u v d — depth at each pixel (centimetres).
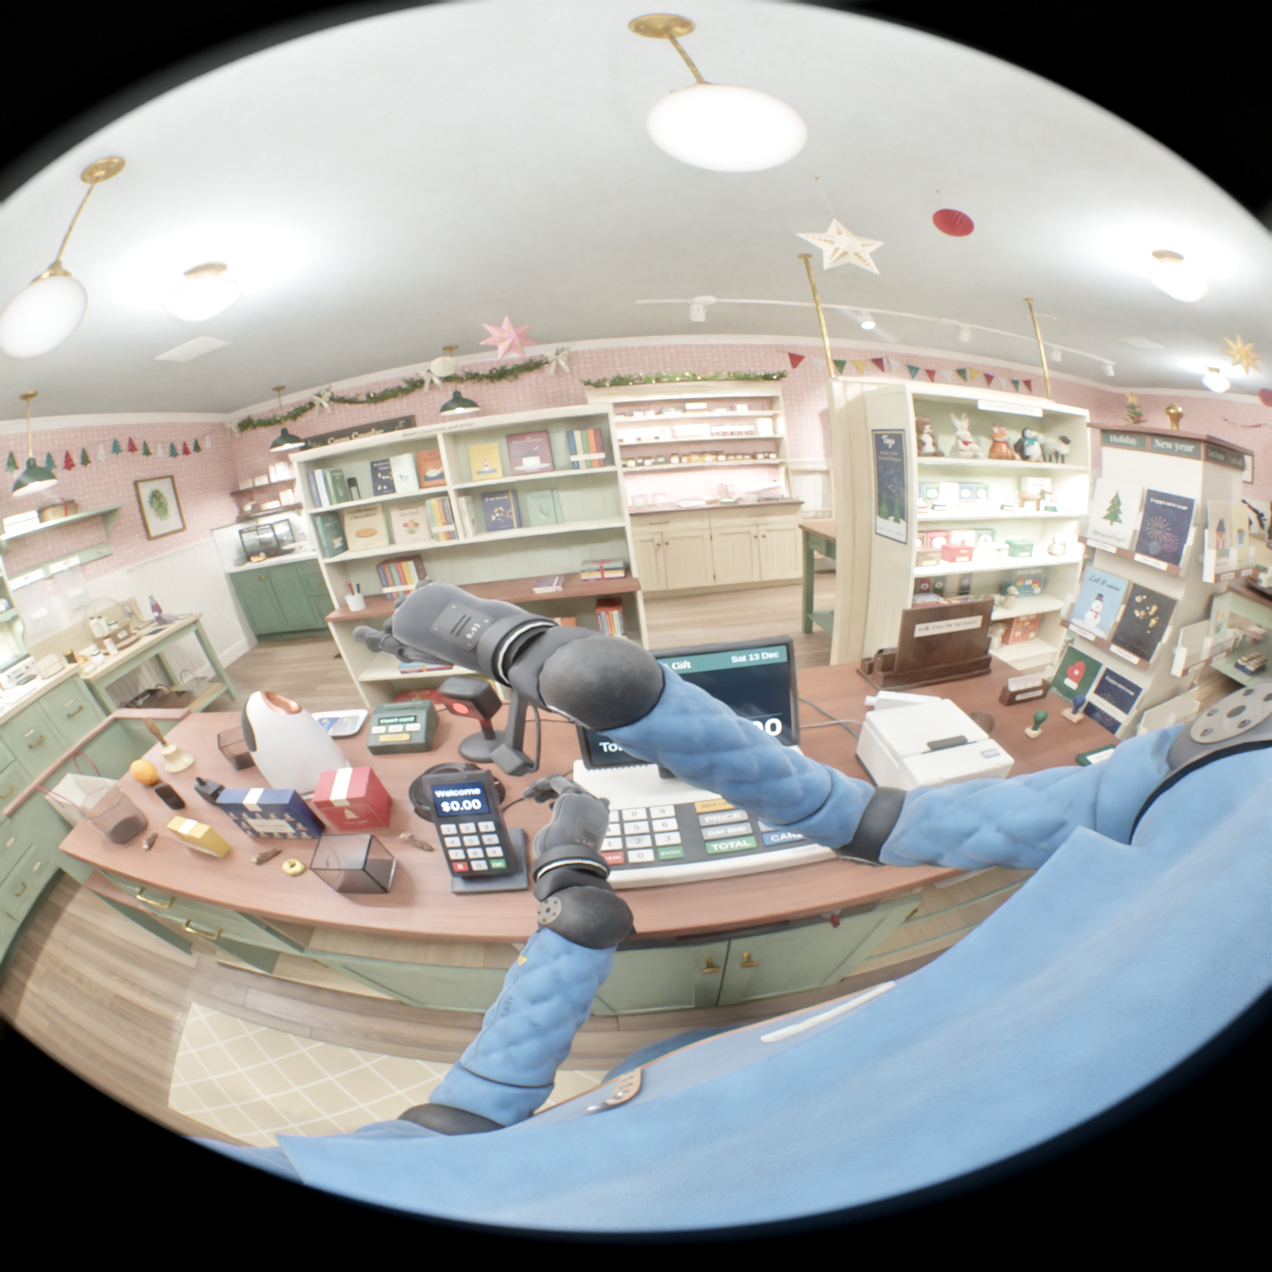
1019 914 9.2
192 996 61.6
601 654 28.8
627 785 66.1
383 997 78.2
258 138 27.4
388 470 198.5
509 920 46.9
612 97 41.4
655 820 59.0
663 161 79.1
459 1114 12.1
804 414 391.2
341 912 46.1
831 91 29.2
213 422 331.9
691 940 48.6
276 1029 60.1
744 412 368.0
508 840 54.9
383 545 210.0
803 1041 6.8
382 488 199.9
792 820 33.7
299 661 347.0
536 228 128.0
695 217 124.5
